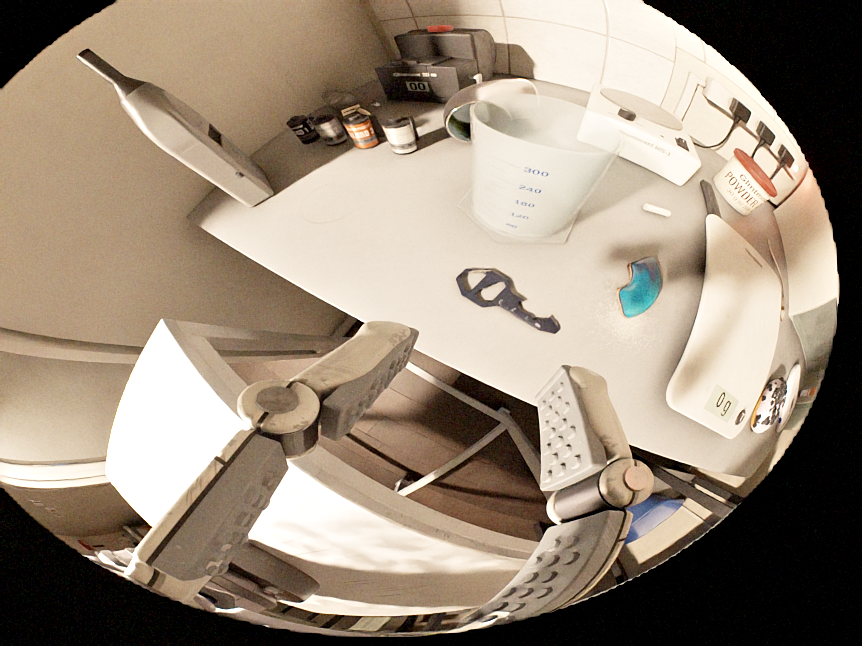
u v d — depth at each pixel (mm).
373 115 189
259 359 680
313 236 201
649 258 118
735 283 74
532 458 343
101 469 278
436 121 219
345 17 153
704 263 103
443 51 165
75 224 160
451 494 697
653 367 102
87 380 619
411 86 215
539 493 587
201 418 147
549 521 473
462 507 651
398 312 162
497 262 156
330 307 838
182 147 132
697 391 69
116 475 156
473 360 141
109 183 171
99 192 167
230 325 508
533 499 579
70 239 163
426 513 109
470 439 789
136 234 244
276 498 111
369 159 218
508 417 639
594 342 122
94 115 90
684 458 53
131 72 75
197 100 176
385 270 174
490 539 78
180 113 107
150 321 331
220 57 135
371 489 124
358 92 295
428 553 68
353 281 178
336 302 176
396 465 813
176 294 355
